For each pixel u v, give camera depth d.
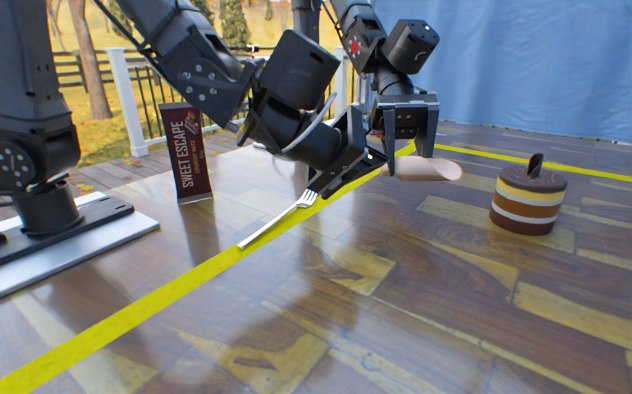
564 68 0.906
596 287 0.374
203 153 0.543
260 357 0.292
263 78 0.341
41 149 0.386
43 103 0.382
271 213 0.531
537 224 0.463
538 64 0.939
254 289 0.371
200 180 0.555
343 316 0.335
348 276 0.391
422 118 0.541
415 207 0.551
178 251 0.437
